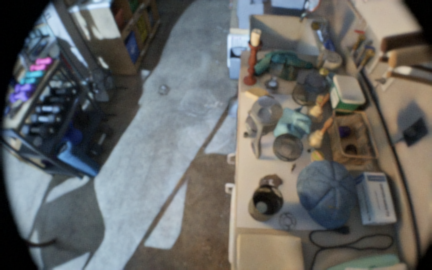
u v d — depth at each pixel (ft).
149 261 4.627
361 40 3.279
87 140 5.838
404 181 2.323
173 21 10.002
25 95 3.601
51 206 5.191
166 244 4.840
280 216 2.341
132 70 7.679
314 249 2.171
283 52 3.824
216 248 4.817
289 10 6.266
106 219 5.096
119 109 6.989
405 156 2.339
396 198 2.285
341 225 2.259
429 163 1.938
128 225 5.042
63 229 4.894
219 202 5.390
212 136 6.447
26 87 3.665
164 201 5.385
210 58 8.413
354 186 2.153
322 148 2.835
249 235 2.189
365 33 3.146
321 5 5.045
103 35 6.296
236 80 7.749
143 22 8.253
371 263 1.874
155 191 5.521
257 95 3.180
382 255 1.978
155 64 8.217
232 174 5.797
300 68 3.667
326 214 2.071
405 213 2.100
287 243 2.101
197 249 4.799
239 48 7.260
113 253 4.678
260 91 3.225
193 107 7.048
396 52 0.795
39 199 5.269
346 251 2.149
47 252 4.536
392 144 2.475
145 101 7.177
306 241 2.217
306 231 2.274
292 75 3.393
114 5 6.553
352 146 2.672
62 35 5.581
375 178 2.349
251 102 3.245
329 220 2.295
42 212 5.082
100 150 5.922
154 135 6.446
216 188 5.583
